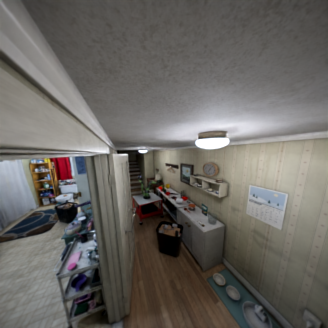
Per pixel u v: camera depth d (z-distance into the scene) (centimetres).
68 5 9.2
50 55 12.5
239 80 19.0
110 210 83.8
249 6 9.4
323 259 74.2
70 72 16.6
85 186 252.5
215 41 12.3
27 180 296.5
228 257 145.0
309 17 10.2
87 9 9.4
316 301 78.7
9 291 124.8
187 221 164.7
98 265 94.9
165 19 10.2
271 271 102.2
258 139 100.5
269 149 95.8
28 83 12.5
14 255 169.5
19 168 280.4
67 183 362.3
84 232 129.5
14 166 271.1
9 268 150.1
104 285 92.3
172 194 249.3
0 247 184.6
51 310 109.1
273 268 100.6
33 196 311.4
